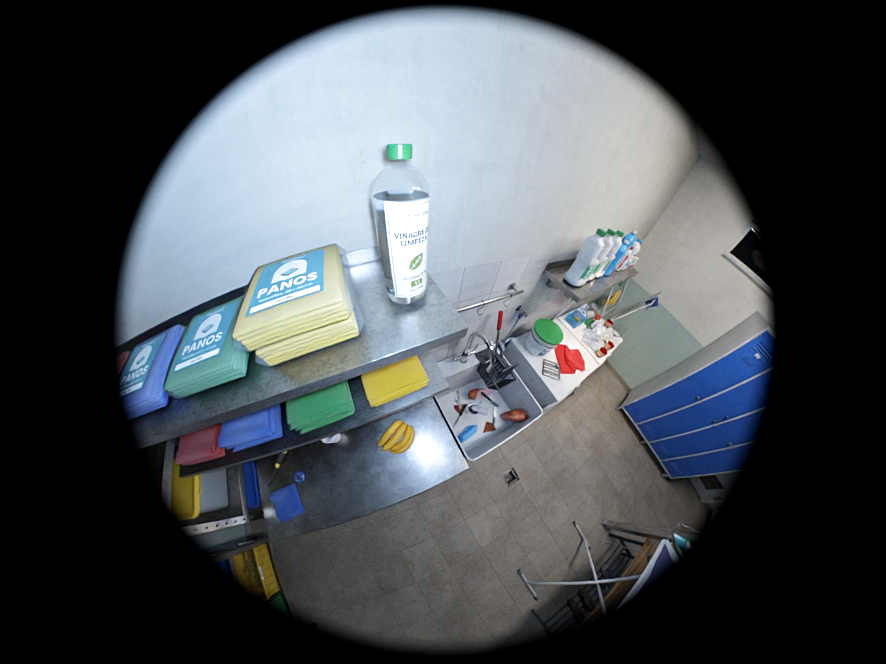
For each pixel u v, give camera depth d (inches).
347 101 6.95
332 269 10.36
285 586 21.11
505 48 6.19
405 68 6.39
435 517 46.04
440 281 24.83
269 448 15.47
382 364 11.70
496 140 12.74
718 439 28.83
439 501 49.47
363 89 6.70
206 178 5.70
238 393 8.23
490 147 13.17
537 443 63.16
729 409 26.50
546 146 14.43
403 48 5.28
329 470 26.88
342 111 7.32
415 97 8.20
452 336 13.14
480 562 36.91
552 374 45.52
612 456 58.12
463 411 48.43
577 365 47.44
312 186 10.23
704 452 32.89
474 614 25.45
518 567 35.26
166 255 6.52
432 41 5.26
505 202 18.95
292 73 4.28
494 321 42.39
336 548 35.45
